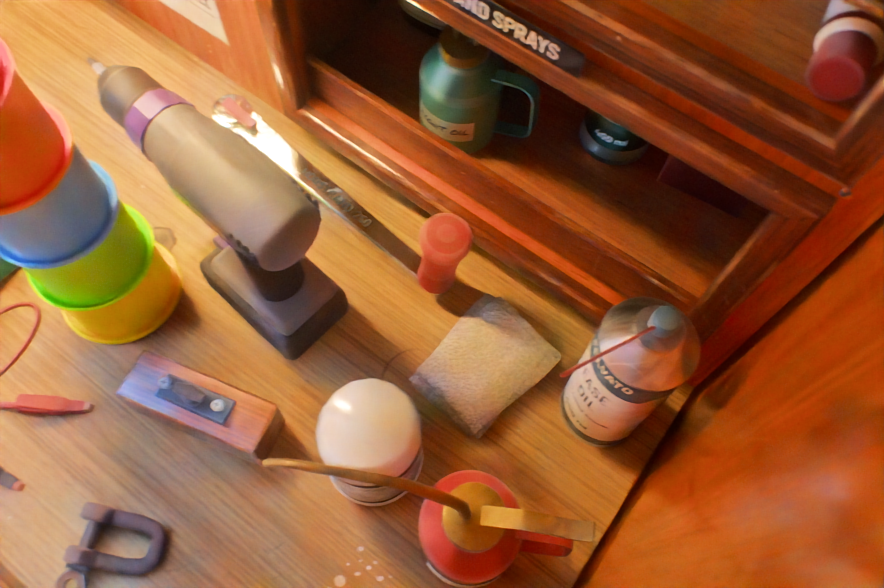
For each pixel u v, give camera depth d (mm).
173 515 581
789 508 245
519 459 603
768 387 389
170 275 652
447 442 608
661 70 378
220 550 571
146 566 554
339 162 720
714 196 646
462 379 601
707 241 645
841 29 353
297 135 732
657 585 344
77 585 546
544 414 619
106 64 764
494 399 598
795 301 476
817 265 433
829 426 260
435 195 650
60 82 753
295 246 483
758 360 464
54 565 564
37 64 762
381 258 677
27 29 781
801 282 452
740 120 370
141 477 592
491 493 489
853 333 306
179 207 696
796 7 391
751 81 362
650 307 468
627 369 469
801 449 273
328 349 639
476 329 622
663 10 388
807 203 386
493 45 443
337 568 566
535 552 550
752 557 249
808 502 233
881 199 371
